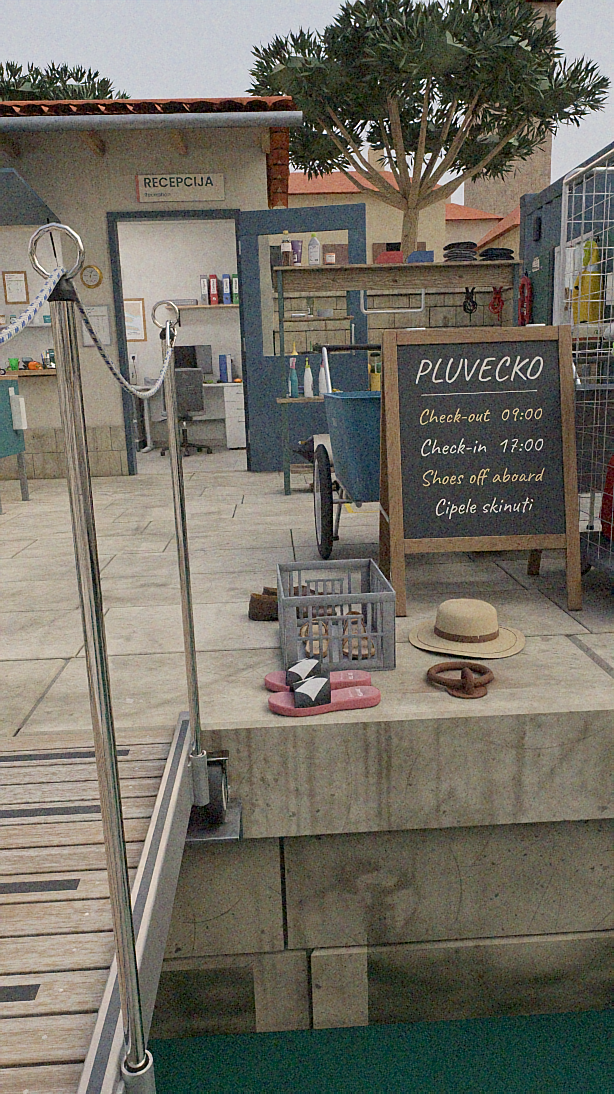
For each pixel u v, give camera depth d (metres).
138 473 6.832
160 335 1.391
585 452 3.054
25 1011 1.008
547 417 2.594
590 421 3.014
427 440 2.590
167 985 2.032
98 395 6.564
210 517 4.551
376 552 3.529
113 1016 0.943
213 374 9.207
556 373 2.596
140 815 1.454
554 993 2.087
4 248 8.790
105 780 0.800
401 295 9.220
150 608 2.772
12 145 5.952
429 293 9.230
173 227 8.827
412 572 3.155
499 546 2.579
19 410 5.140
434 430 2.591
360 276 5.039
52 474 6.670
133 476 6.644
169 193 6.230
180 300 8.712
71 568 3.410
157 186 6.214
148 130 6.132
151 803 1.494
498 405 2.594
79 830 1.412
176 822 1.406
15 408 5.136
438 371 2.594
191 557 3.548
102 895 1.230
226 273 8.963
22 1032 0.975
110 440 6.630
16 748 1.739
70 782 1.582
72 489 0.733
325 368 3.966
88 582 0.753
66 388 0.712
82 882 1.264
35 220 6.080
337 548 3.636
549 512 2.589
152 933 1.123
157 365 9.154
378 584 2.326
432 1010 2.080
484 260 5.026
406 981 2.056
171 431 1.434
